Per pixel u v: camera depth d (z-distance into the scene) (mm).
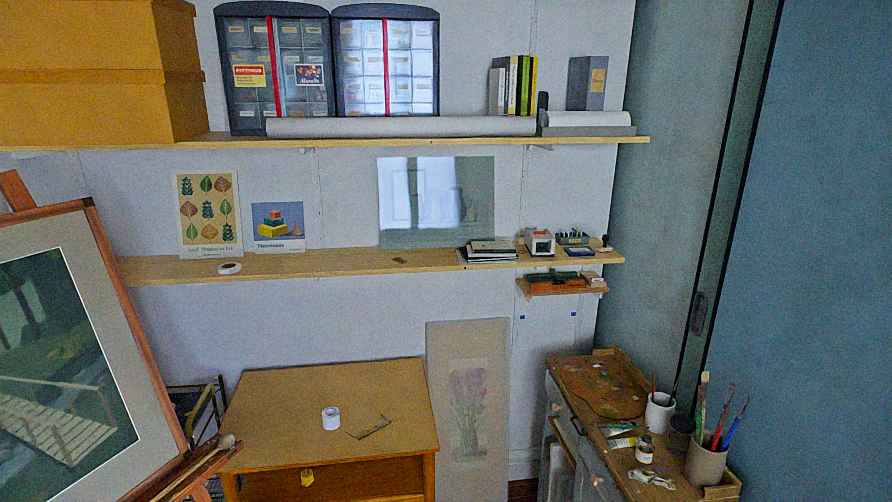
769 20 1152
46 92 1220
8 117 1226
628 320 1944
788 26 1064
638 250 1846
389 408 1671
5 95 1209
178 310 1811
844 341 966
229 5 1352
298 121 1384
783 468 1130
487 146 1763
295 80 1444
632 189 1870
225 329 1863
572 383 1695
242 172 1674
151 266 1615
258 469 1413
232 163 1659
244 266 1619
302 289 1851
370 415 1636
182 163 1637
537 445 2281
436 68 1488
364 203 1771
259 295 1835
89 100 1239
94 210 1167
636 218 1850
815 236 1021
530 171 1818
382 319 1942
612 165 1856
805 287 1051
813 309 1033
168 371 1889
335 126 1394
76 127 1256
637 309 1871
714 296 1389
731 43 1318
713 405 1366
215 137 1441
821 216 1005
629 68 1852
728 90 1338
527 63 1492
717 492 1232
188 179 1643
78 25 1182
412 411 1657
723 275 1302
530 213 1876
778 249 1119
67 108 1238
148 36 1212
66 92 1226
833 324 988
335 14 1394
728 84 1337
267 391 1757
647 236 1779
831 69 968
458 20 1605
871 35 886
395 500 1573
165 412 1288
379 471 1678
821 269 1010
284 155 1675
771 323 1148
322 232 1774
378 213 1791
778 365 1133
